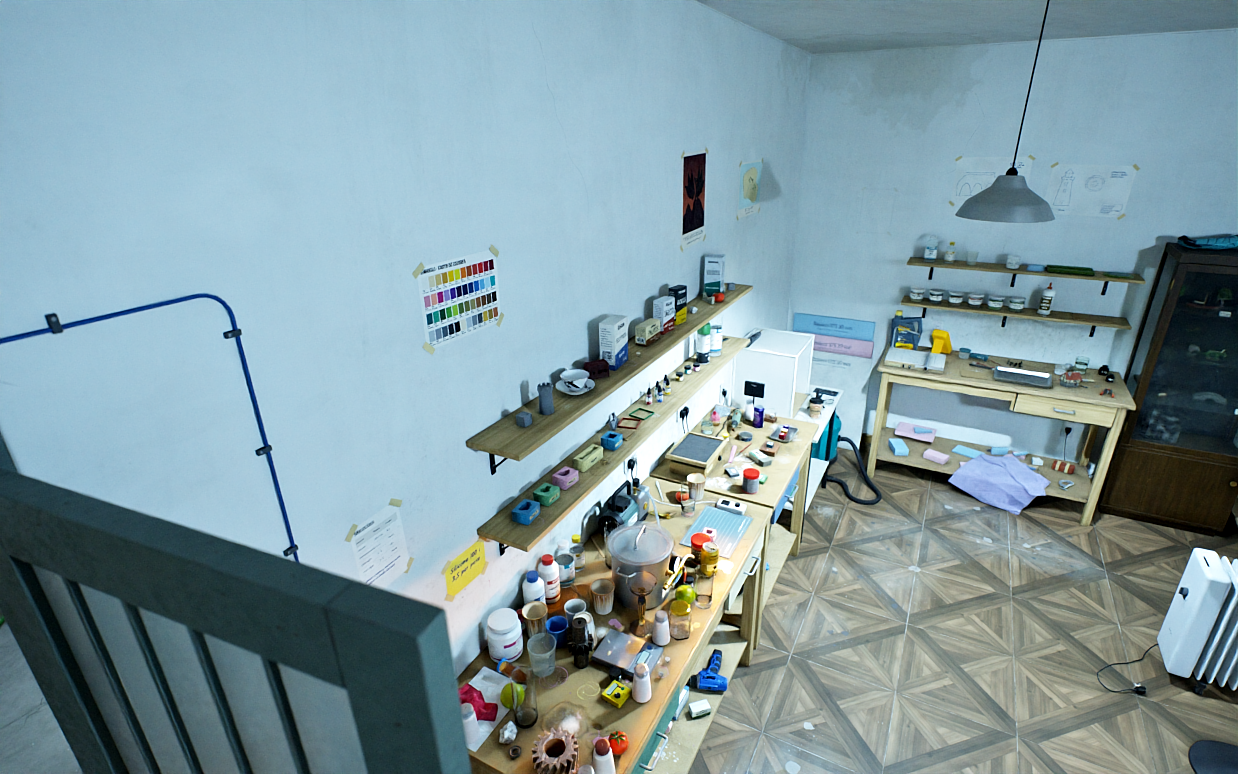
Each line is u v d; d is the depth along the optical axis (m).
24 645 0.919
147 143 0.979
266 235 1.170
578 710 1.810
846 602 3.398
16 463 0.906
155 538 0.672
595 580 2.178
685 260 2.962
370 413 1.459
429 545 1.717
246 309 1.161
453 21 1.477
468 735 1.699
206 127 1.049
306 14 1.166
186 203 1.042
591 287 2.243
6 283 0.862
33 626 0.876
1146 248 3.809
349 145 1.291
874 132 4.283
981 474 4.218
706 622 2.117
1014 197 2.178
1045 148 3.873
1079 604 3.355
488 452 1.741
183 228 1.044
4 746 2.687
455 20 1.482
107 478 1.009
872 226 4.494
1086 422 3.767
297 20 1.153
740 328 3.929
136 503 1.053
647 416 2.566
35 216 0.877
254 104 1.111
